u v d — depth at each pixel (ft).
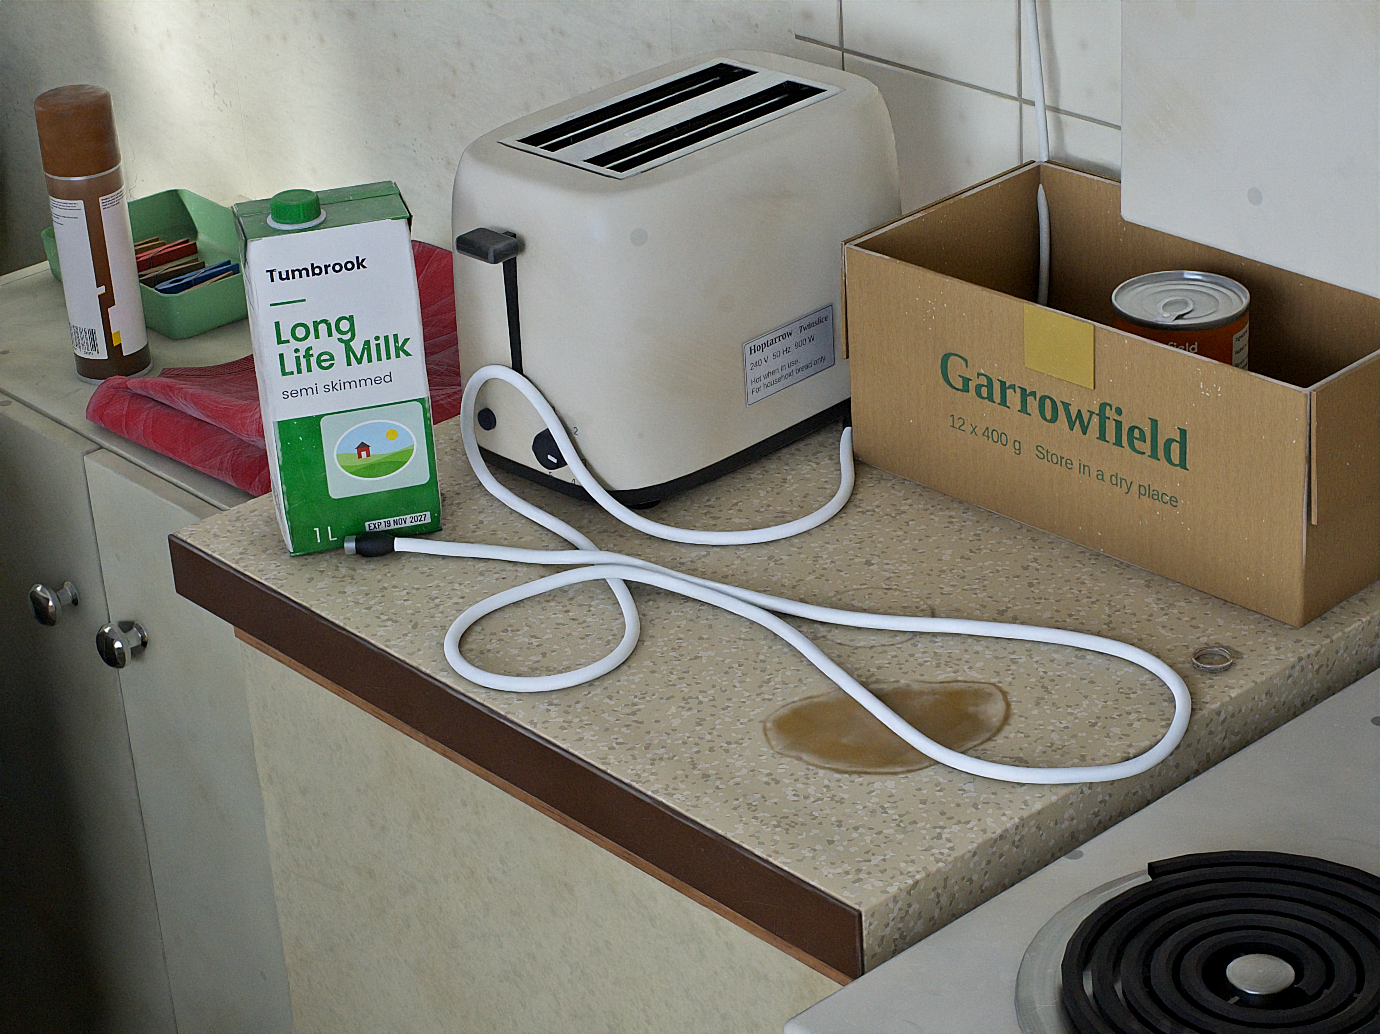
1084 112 6.127
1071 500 5.598
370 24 7.945
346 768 5.885
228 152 8.695
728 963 5.120
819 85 6.049
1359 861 4.745
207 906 7.583
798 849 4.790
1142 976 4.504
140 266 8.189
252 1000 7.574
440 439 6.193
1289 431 5.163
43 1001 8.598
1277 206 4.190
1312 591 5.296
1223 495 5.322
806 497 5.865
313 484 5.711
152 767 7.547
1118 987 4.482
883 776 4.964
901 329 5.766
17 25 9.370
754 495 5.886
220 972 7.658
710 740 5.095
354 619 5.544
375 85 8.024
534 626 5.478
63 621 7.643
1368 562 5.397
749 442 5.948
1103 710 5.105
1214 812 4.891
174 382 7.127
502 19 7.511
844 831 4.827
